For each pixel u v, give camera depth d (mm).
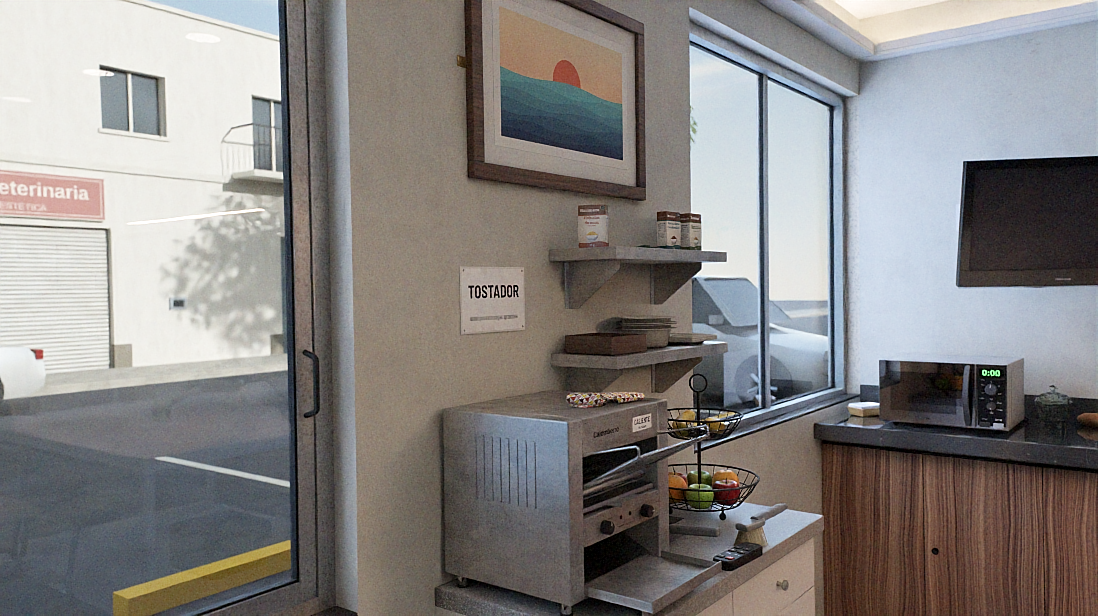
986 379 3211
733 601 1902
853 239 3988
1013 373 3269
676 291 2429
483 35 1871
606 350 2009
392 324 1676
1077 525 3025
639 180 2375
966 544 3243
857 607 3500
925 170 3790
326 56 1625
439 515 1781
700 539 2070
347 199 1599
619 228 2334
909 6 3784
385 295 1661
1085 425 3366
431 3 1762
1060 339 3496
